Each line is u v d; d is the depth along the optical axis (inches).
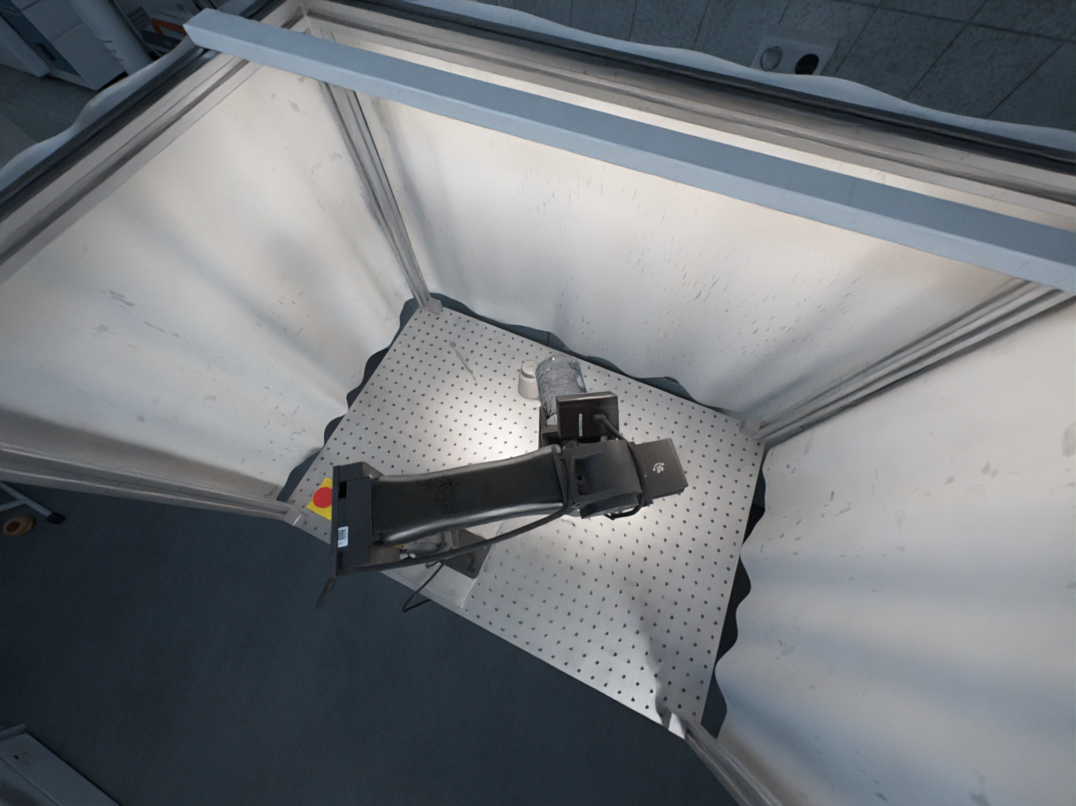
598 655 26.50
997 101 28.25
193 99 14.84
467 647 53.40
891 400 20.80
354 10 16.03
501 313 35.65
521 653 52.99
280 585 56.92
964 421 16.91
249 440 25.71
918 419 18.97
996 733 11.97
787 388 28.05
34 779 45.69
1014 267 9.77
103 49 43.31
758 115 13.28
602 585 28.15
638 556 28.85
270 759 49.18
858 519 19.73
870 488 20.54
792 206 10.74
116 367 17.17
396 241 29.48
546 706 50.66
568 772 48.06
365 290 30.40
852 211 10.22
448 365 35.42
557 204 22.62
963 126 12.64
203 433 22.60
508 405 33.77
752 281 21.51
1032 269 9.65
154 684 52.54
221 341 21.08
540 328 36.45
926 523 16.19
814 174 10.69
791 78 13.56
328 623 54.89
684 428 32.62
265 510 27.71
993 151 11.78
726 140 15.81
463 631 54.15
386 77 12.85
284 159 20.77
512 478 12.85
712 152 11.12
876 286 18.79
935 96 29.32
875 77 29.80
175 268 18.10
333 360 30.07
